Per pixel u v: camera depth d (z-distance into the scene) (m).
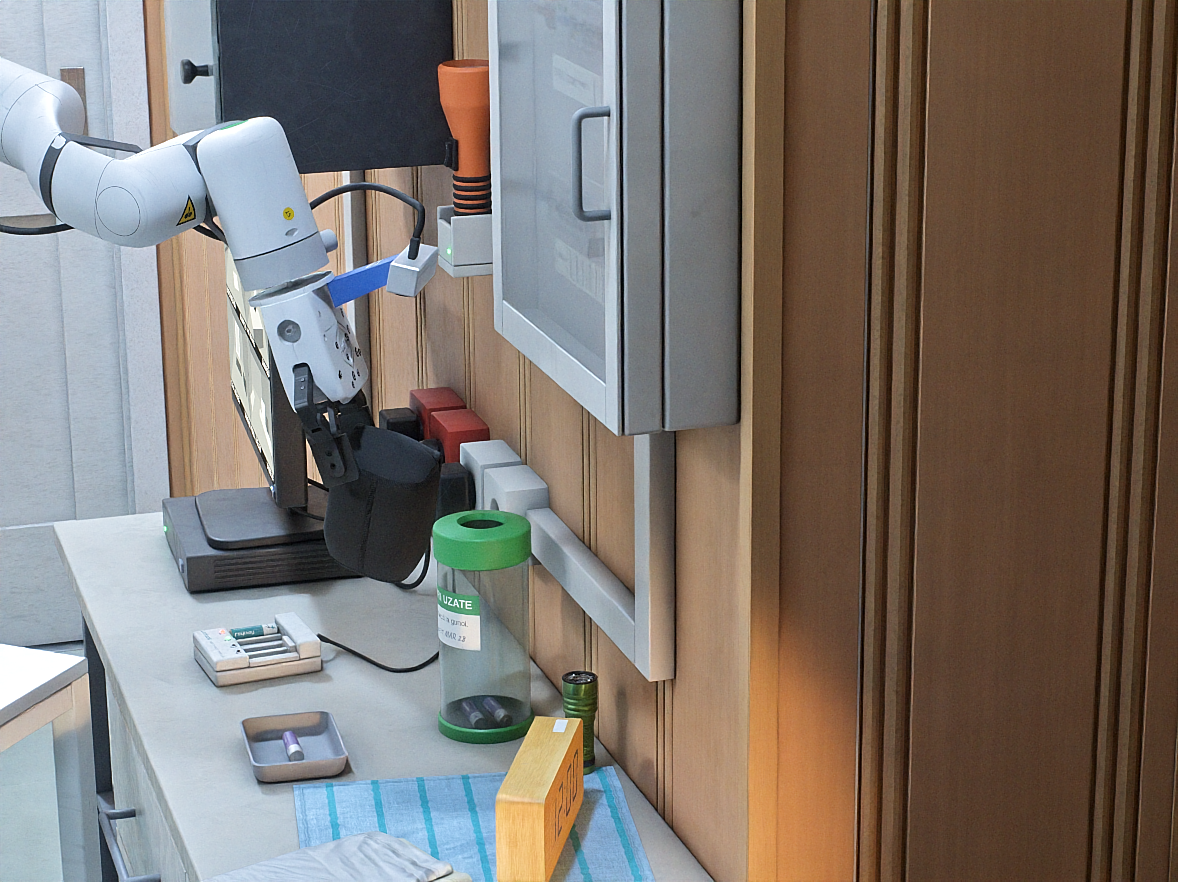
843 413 2.182
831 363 2.167
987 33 2.130
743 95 2.104
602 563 2.585
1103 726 2.338
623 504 2.511
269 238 2.265
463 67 2.770
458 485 2.838
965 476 2.231
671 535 2.372
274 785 2.557
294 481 2.924
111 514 5.106
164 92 4.859
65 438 5.054
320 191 3.686
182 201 2.277
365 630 2.945
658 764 2.484
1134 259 2.225
